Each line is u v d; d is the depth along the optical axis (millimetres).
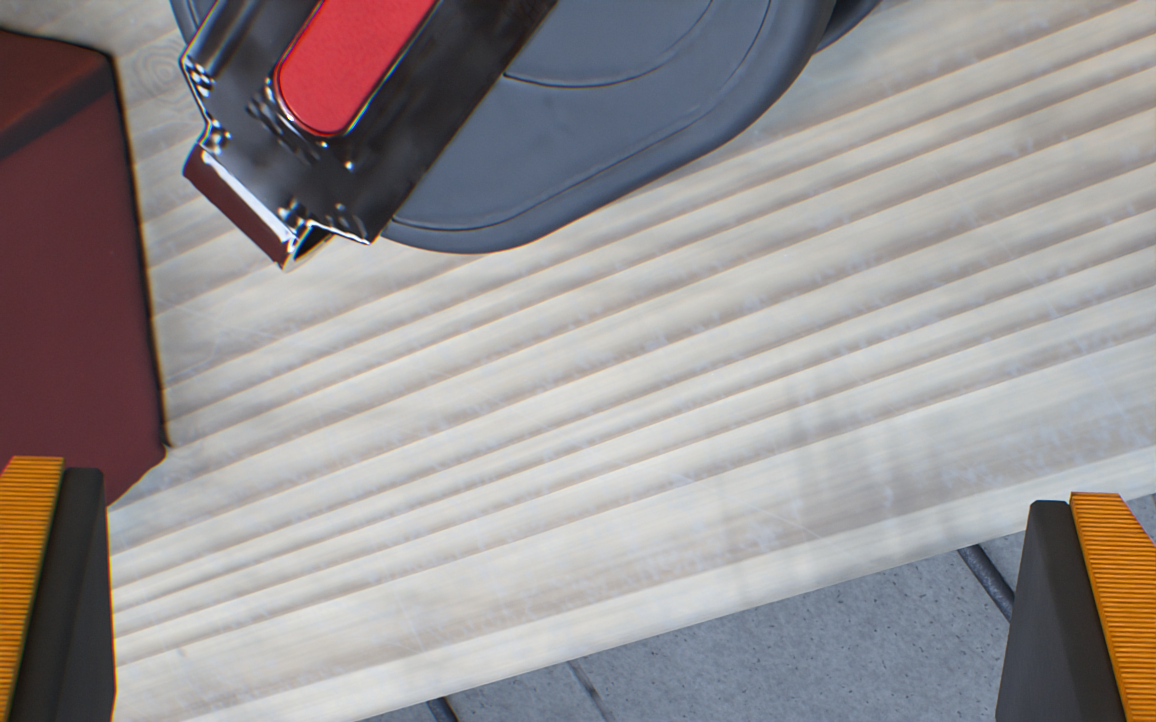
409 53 241
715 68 229
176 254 309
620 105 236
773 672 1580
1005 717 149
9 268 290
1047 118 251
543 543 309
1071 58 247
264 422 317
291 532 326
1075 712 133
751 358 282
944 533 283
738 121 231
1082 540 142
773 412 284
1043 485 274
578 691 1657
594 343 289
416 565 319
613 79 235
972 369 270
